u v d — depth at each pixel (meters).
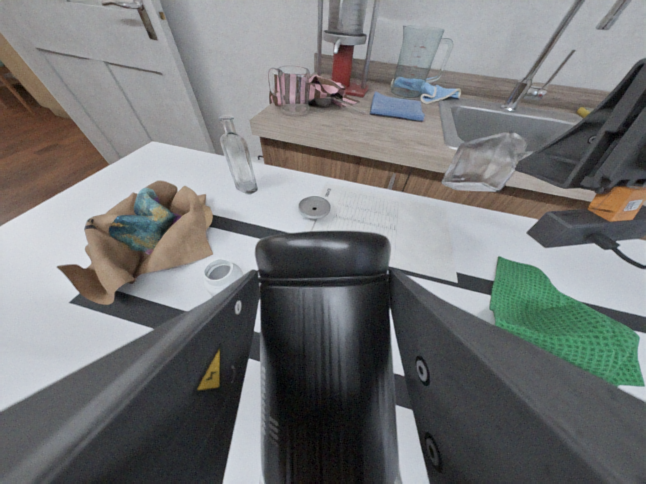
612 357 0.235
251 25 0.875
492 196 0.566
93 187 0.464
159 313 0.303
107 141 1.442
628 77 0.172
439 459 0.055
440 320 0.053
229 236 0.400
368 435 0.065
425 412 0.062
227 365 0.063
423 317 0.061
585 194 0.476
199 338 0.050
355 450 0.063
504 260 0.399
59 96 1.324
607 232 0.211
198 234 0.359
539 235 0.219
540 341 0.261
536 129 0.719
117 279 0.267
